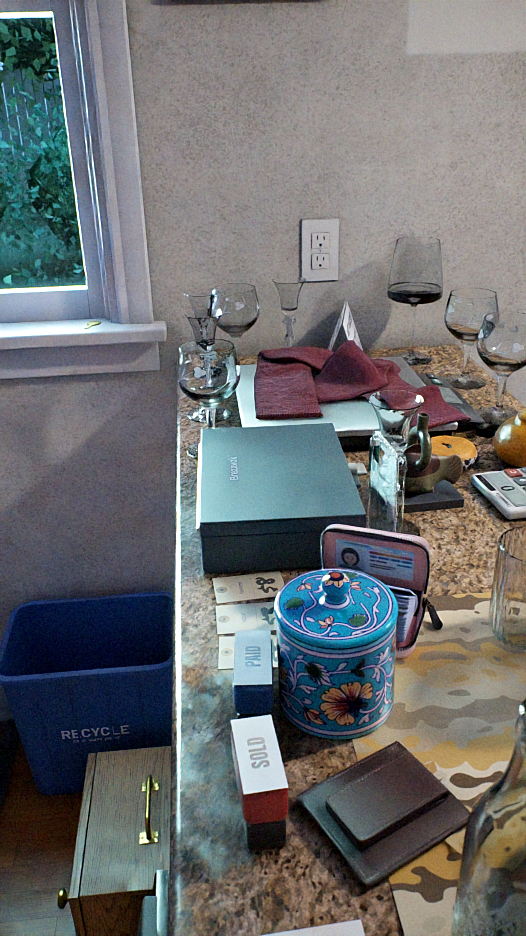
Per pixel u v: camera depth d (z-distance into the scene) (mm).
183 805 559
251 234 1417
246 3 1252
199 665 696
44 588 1722
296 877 505
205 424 1202
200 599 786
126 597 1694
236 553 816
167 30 1259
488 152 1391
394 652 609
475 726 619
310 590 624
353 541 751
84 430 1561
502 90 1346
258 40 1277
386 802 535
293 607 605
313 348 1338
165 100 1305
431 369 1408
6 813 1610
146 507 1653
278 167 1369
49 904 1426
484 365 1577
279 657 617
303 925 476
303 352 1326
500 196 1428
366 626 580
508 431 1016
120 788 1407
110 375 1513
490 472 992
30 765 1606
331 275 1460
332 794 542
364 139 1361
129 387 1528
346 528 740
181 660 702
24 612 1678
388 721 627
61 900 1265
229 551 815
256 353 1521
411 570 748
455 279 1491
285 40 1281
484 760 587
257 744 532
